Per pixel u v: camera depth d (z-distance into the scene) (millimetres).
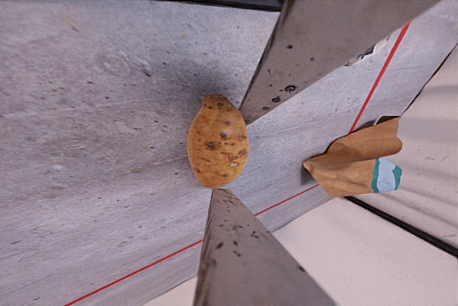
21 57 54
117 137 85
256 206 245
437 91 241
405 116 285
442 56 208
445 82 228
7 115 61
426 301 249
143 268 201
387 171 176
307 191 324
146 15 61
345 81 146
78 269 142
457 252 296
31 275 121
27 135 68
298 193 304
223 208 58
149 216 141
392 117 217
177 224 171
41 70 58
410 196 341
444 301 248
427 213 329
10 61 54
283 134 155
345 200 497
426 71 215
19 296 129
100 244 134
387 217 394
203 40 75
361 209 452
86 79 65
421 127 275
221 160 79
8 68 54
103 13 56
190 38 72
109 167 94
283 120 141
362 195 457
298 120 152
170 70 77
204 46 77
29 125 66
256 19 80
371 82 168
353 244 354
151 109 84
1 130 63
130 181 107
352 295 275
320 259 341
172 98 85
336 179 198
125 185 107
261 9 78
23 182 78
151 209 136
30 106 63
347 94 162
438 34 169
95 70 65
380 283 281
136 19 61
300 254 359
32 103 62
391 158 338
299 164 219
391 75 178
